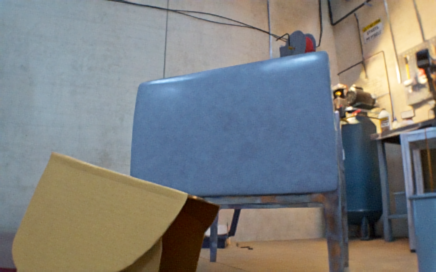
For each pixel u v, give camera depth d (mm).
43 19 2758
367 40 3616
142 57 3056
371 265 1401
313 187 901
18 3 2694
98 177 208
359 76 3702
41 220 199
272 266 1498
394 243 2378
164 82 1183
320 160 909
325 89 948
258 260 1717
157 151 1123
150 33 3141
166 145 1113
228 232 2564
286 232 3265
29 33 2686
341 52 4007
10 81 2549
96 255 188
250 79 1045
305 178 913
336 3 4142
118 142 2806
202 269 1420
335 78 4001
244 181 980
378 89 3431
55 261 188
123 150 2808
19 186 2423
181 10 3313
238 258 1809
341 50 4009
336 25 4121
